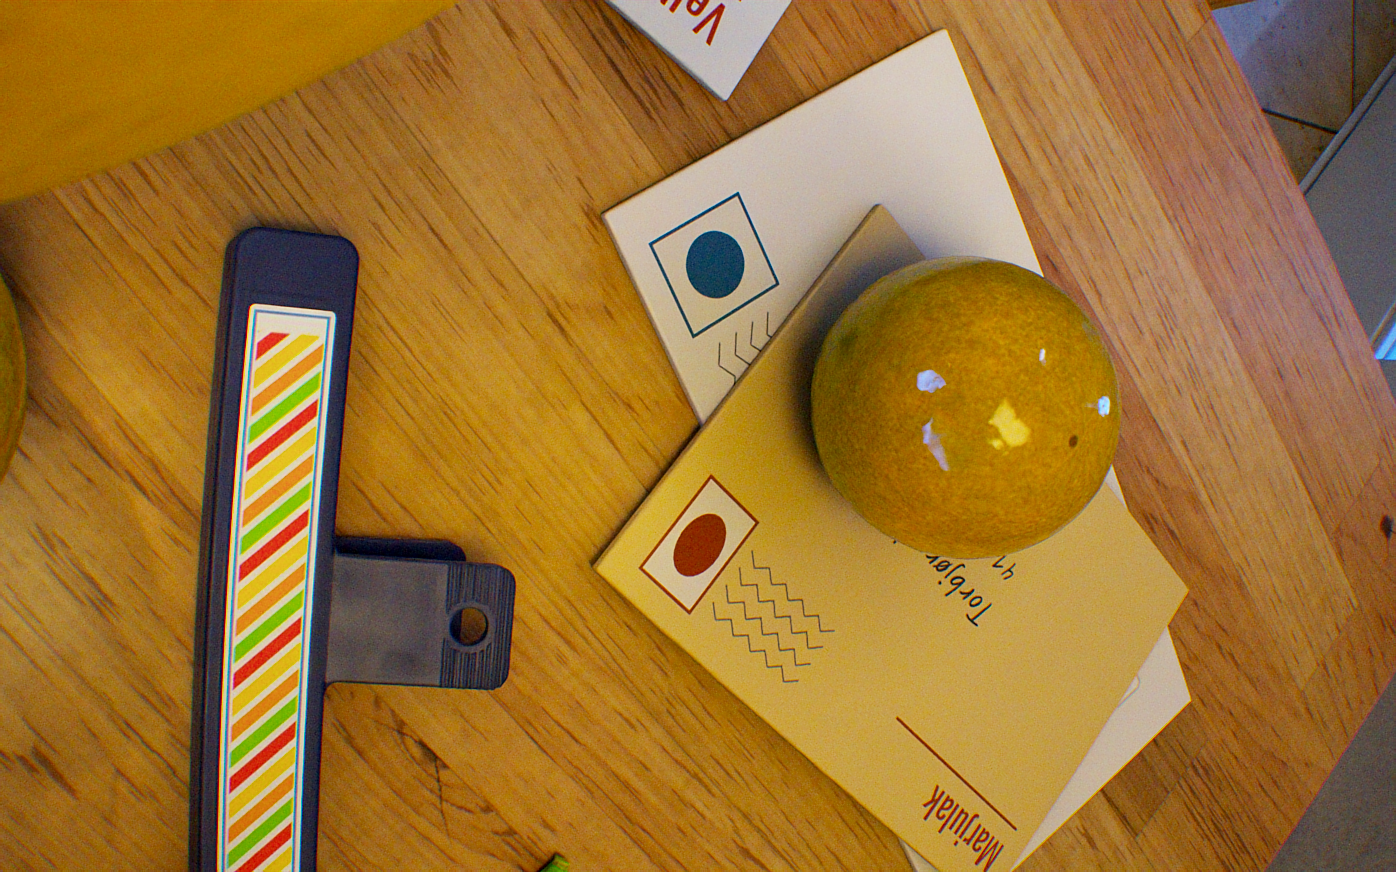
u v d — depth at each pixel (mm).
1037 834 393
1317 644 461
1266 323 434
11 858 256
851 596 349
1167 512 415
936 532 297
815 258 341
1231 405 428
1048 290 299
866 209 348
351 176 286
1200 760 433
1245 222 426
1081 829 407
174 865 274
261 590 269
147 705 270
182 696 274
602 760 324
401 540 294
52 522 259
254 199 276
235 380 265
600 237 316
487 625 288
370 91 287
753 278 333
